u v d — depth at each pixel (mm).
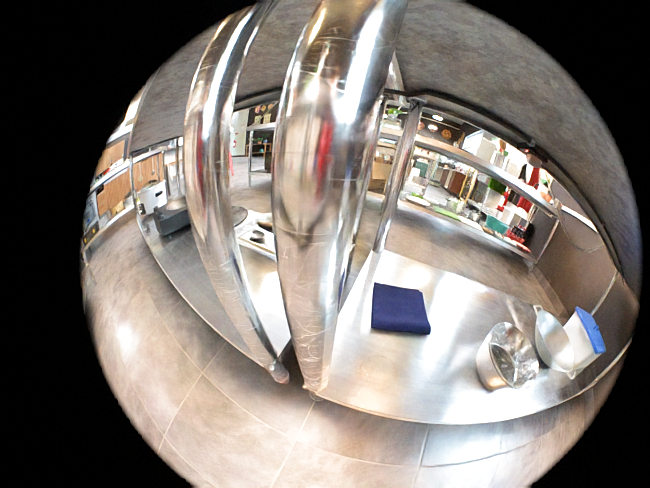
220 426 195
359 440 283
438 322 423
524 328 433
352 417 339
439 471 182
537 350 344
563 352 272
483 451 204
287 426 278
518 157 1848
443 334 391
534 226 1505
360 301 440
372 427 320
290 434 261
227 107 59
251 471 118
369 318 401
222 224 107
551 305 949
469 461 186
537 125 145
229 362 366
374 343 347
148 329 266
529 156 283
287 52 131
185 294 300
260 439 218
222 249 116
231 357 382
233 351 400
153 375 164
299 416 311
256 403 302
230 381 321
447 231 1657
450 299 507
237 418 241
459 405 235
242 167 3158
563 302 821
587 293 519
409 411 230
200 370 298
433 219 1883
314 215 61
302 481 144
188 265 377
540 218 1382
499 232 1475
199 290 328
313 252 71
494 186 1525
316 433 282
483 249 1522
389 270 571
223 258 120
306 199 57
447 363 323
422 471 192
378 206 1804
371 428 317
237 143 5834
